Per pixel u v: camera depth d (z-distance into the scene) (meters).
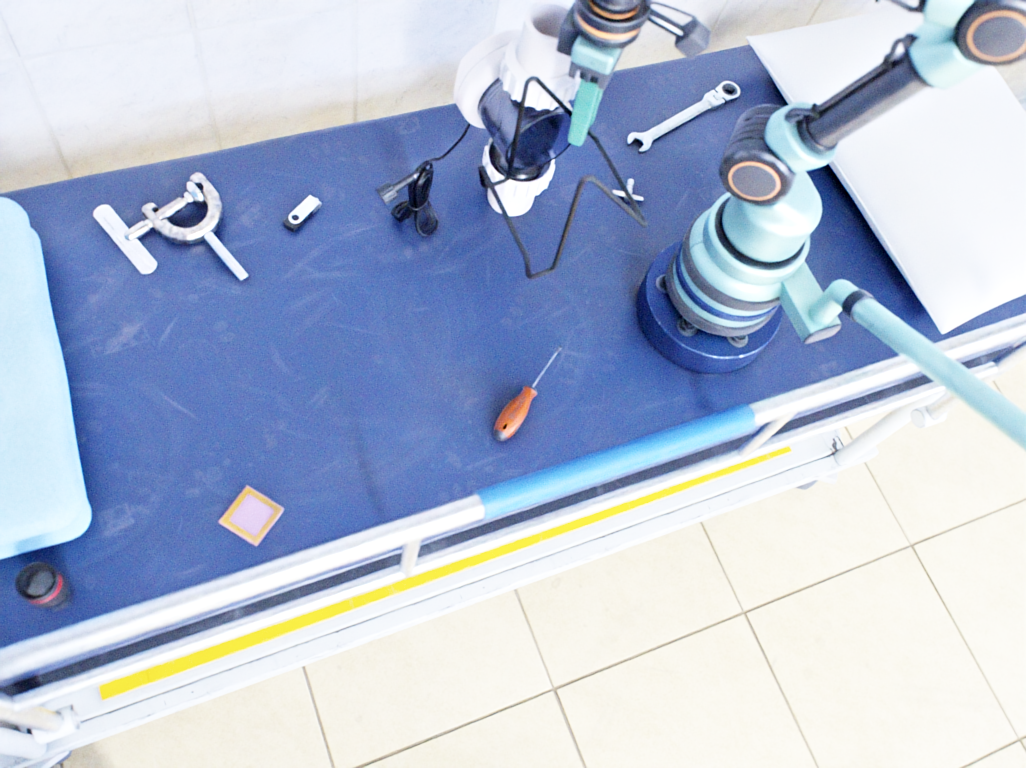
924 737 1.822
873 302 0.937
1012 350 1.134
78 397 1.029
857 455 1.721
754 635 1.862
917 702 1.850
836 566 1.948
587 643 1.801
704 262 1.038
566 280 1.193
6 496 0.890
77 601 0.938
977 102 1.292
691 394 1.147
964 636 1.925
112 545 0.967
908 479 2.062
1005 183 1.238
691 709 1.777
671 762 1.731
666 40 1.516
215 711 1.650
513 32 1.066
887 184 1.239
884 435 1.631
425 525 0.801
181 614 0.744
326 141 1.228
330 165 1.212
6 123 1.169
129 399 1.037
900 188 1.232
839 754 1.784
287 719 1.662
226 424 1.042
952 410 2.157
